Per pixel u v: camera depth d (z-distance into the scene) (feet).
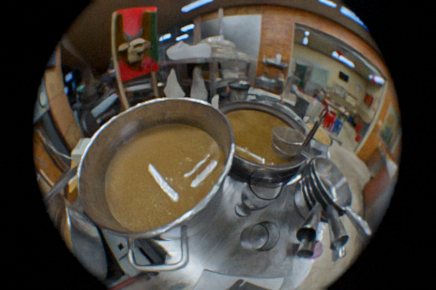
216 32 7.889
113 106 6.858
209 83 2.718
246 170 1.215
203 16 7.146
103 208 0.363
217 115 0.864
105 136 0.709
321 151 1.578
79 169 0.312
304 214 0.724
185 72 3.478
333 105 6.342
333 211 0.377
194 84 2.941
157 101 1.057
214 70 2.294
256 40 6.527
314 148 1.647
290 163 1.162
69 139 1.948
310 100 2.918
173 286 0.272
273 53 6.430
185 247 0.263
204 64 3.481
